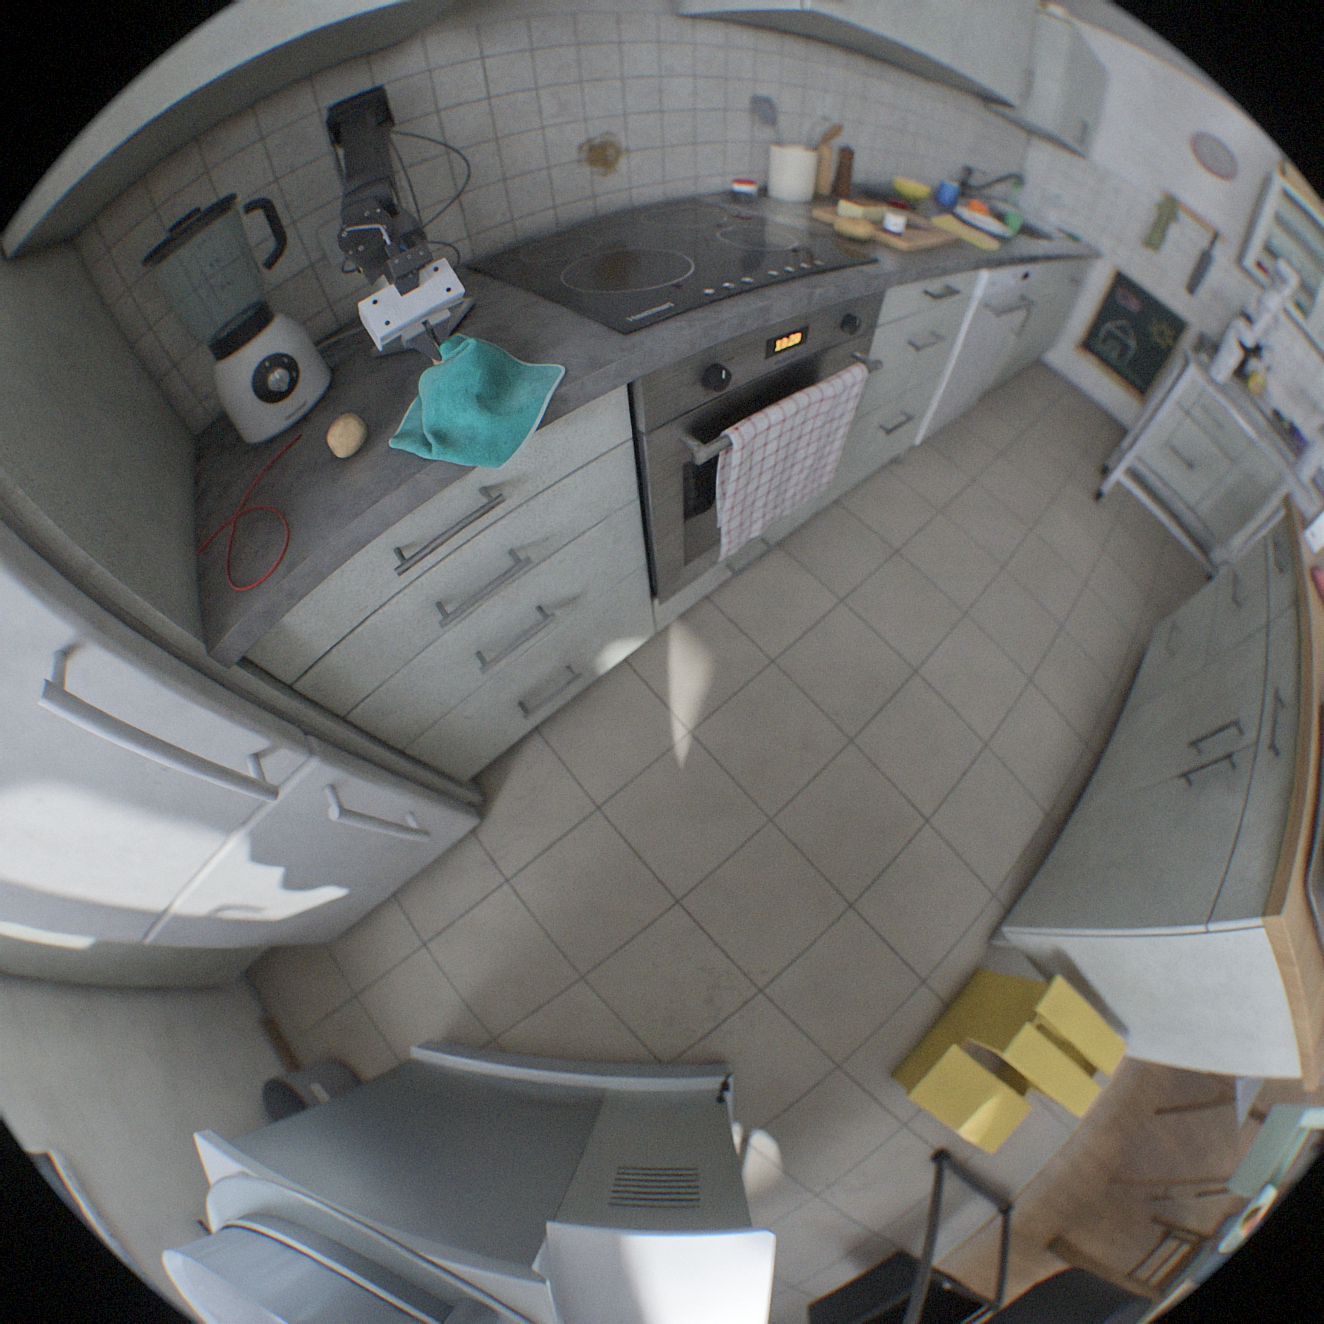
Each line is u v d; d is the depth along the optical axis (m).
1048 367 2.084
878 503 1.568
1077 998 0.643
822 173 0.836
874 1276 0.475
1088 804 0.977
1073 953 0.700
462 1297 0.171
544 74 0.407
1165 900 0.485
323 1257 0.142
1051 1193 0.605
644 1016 0.999
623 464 0.707
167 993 0.616
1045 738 1.228
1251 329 0.516
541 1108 0.676
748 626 1.388
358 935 1.058
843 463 1.254
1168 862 0.540
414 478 0.439
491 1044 0.960
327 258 0.509
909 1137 0.812
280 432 0.497
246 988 0.924
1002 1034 0.703
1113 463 1.606
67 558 0.184
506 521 0.632
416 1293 0.156
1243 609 0.681
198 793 0.415
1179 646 0.974
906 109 0.759
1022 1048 0.620
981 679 1.308
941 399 1.358
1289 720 0.376
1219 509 1.305
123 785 0.307
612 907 1.106
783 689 1.312
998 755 1.217
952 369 1.227
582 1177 0.454
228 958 0.784
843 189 0.892
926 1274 0.377
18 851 0.164
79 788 0.248
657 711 1.297
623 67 0.452
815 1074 0.920
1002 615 1.392
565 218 0.746
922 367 1.112
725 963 1.047
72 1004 0.282
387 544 0.515
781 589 1.433
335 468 0.457
